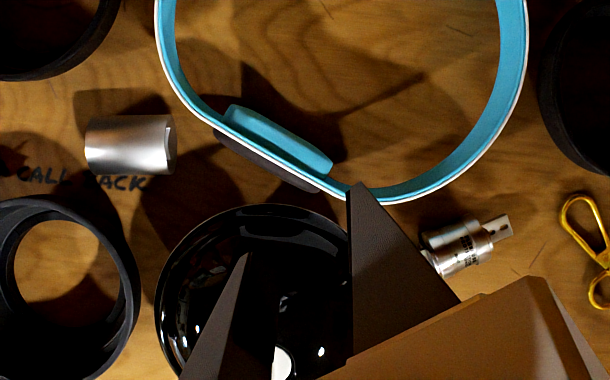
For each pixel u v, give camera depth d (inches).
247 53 11.33
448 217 12.04
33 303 11.95
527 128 11.81
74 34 11.11
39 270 11.84
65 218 11.31
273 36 11.30
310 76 11.46
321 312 9.59
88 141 10.24
